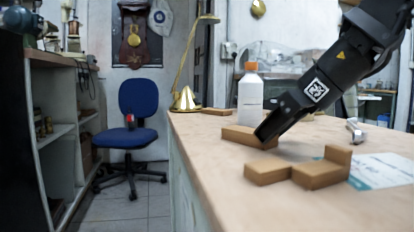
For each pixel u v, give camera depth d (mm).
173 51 2220
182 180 529
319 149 334
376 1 203
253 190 206
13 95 649
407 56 2056
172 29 2182
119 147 1524
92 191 1639
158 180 1906
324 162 229
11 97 637
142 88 1919
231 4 1465
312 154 311
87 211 1360
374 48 237
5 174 582
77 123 1304
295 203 180
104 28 2010
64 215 1022
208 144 362
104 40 2029
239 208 175
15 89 661
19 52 677
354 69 239
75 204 1164
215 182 223
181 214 590
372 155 294
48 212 830
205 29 1612
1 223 531
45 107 1232
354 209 164
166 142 2347
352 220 149
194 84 2057
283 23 1587
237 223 154
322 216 158
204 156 303
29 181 723
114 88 2125
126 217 1335
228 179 230
